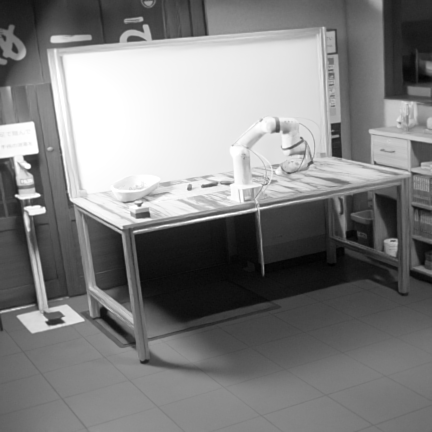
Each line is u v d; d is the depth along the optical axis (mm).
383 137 4504
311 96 4580
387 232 4811
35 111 4318
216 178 4291
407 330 3863
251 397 3298
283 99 4502
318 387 3346
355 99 5124
